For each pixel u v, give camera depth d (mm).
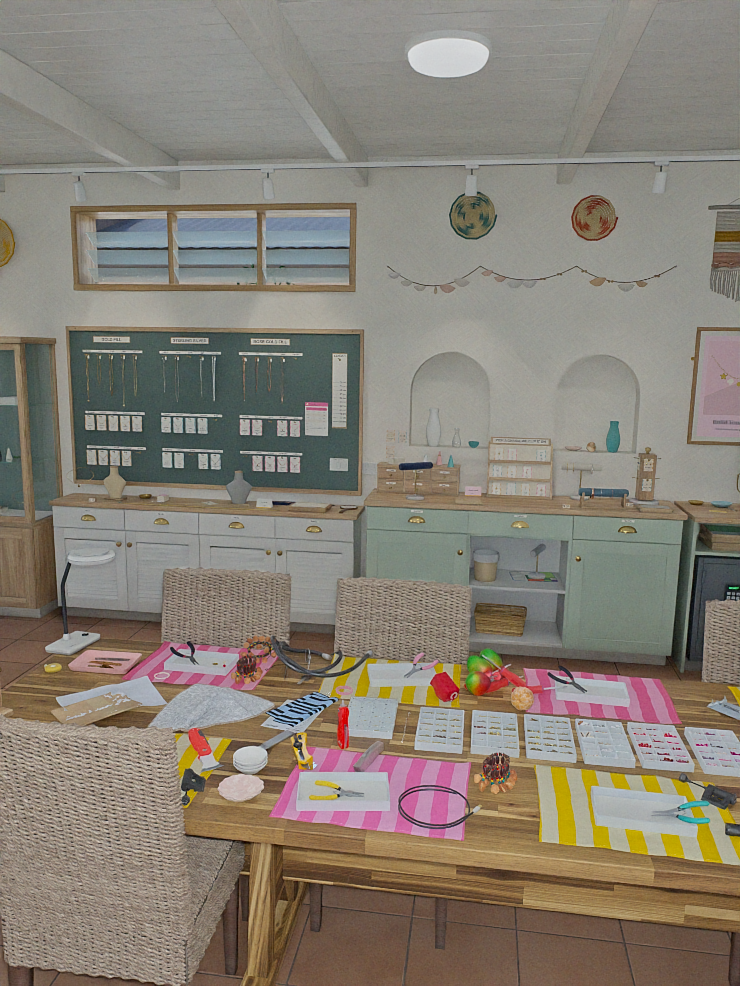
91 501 5032
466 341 4776
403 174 4661
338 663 2573
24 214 5056
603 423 4874
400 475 4818
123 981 2208
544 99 3566
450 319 4767
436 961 2300
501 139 4237
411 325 4809
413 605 2668
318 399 4953
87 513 5014
